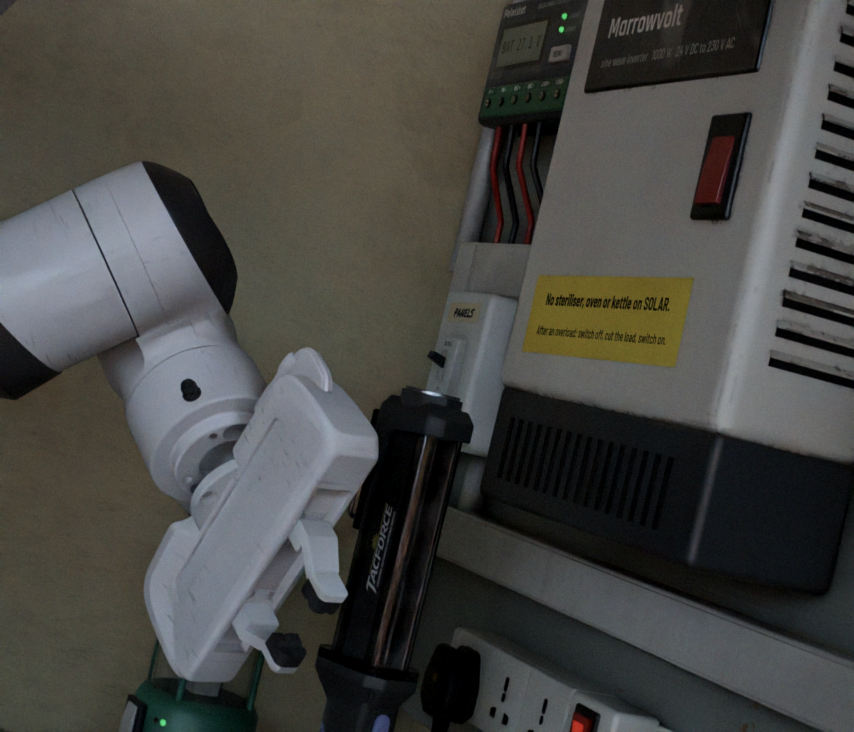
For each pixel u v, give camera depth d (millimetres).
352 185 1558
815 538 981
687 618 1079
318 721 1578
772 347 959
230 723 1358
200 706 1353
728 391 954
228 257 1103
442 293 1595
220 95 1510
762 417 959
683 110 1059
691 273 1009
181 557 1088
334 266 1557
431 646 1468
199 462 1091
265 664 1557
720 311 971
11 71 1446
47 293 1047
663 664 1142
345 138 1553
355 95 1554
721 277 978
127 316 1070
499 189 1552
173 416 1076
